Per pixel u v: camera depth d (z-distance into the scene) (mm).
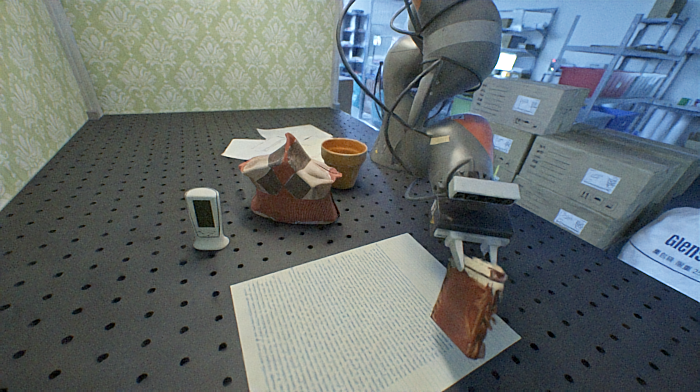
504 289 529
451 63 459
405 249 610
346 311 459
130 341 390
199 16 1270
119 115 1299
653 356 431
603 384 388
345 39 7061
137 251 543
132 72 1258
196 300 456
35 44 898
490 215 404
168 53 1284
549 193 1784
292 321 436
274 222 660
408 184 895
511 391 371
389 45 7725
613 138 1906
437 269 563
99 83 1225
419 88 513
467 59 450
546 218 1826
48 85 929
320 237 624
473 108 2195
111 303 439
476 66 456
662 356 432
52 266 494
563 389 378
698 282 1319
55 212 629
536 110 1810
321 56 1617
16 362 355
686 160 1595
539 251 641
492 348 422
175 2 1208
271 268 531
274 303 462
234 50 1400
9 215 612
